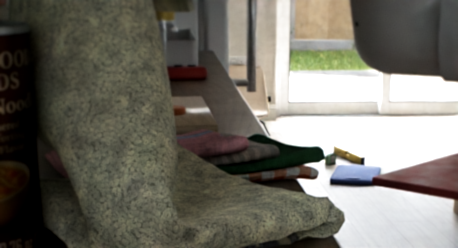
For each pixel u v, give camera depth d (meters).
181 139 0.672
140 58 0.428
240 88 6.286
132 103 0.417
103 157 0.411
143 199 0.402
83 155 0.415
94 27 0.428
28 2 0.453
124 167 0.407
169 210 0.399
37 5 0.445
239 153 0.621
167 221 0.399
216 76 1.277
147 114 0.418
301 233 0.466
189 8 0.503
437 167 1.200
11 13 0.479
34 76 0.445
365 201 4.285
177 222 0.399
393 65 1.148
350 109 7.001
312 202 0.469
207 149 0.605
